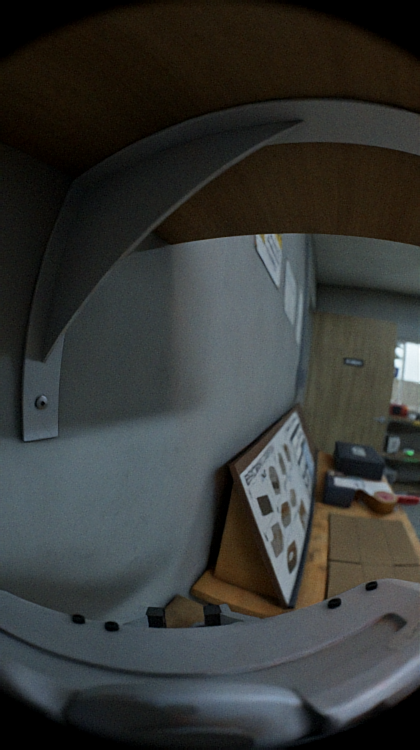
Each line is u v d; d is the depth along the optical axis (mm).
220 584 365
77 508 139
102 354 153
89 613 132
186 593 343
